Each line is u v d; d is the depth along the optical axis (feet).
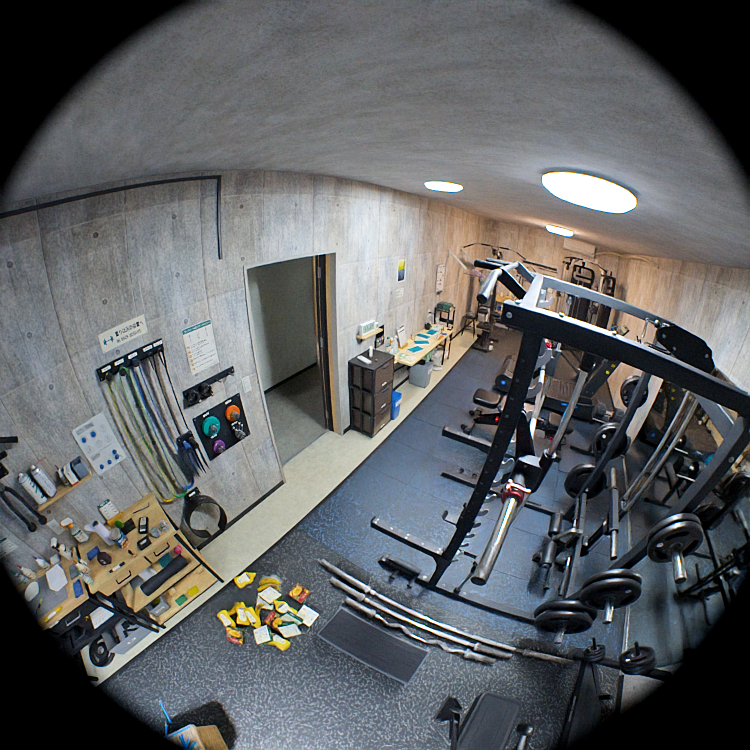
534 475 3.041
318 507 7.892
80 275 2.430
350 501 8.181
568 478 6.779
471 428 10.997
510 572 5.756
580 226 8.974
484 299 2.751
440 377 14.943
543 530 6.797
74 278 2.347
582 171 2.692
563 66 0.755
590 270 15.897
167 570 3.797
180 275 4.184
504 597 5.109
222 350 5.582
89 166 1.458
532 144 2.403
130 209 2.786
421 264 12.336
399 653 3.681
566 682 2.541
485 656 3.626
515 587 5.310
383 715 2.613
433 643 4.229
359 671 3.601
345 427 10.914
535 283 3.990
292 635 4.228
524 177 4.246
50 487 2.183
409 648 3.780
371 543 6.895
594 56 0.552
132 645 2.598
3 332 1.432
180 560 4.122
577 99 1.057
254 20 0.564
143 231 3.185
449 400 13.106
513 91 1.296
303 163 4.632
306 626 4.551
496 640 4.053
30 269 1.611
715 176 0.875
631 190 2.472
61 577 1.807
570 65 0.718
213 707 2.146
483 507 7.888
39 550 1.840
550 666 3.040
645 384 4.434
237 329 5.773
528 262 19.830
